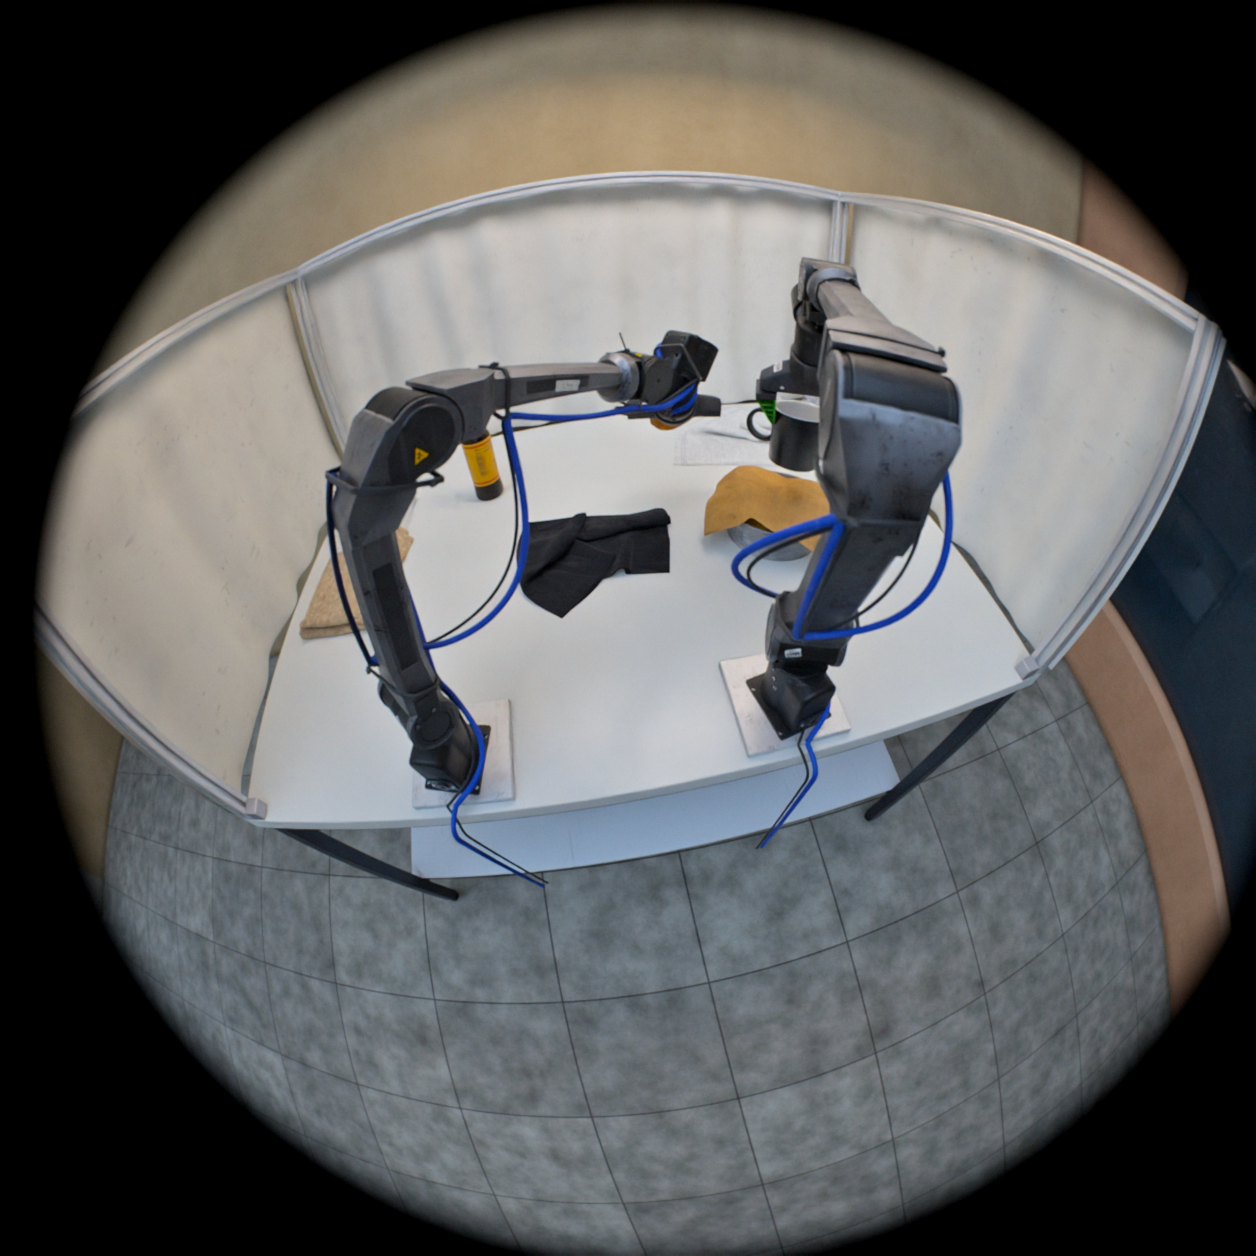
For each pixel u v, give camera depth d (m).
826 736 0.549
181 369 0.295
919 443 0.224
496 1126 0.630
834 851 1.200
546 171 0.644
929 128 0.481
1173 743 0.892
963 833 1.184
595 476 0.923
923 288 0.622
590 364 0.396
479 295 0.791
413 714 0.396
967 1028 0.761
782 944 1.040
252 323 0.456
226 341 0.396
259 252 0.472
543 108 0.470
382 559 0.308
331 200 0.474
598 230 0.725
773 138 0.615
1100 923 0.836
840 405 0.223
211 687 0.452
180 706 0.374
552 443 1.026
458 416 0.285
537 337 0.921
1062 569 0.531
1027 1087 0.502
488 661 0.638
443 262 0.682
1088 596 0.458
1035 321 0.410
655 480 0.907
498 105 0.424
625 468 0.939
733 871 1.183
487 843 1.018
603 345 0.957
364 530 0.280
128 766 1.127
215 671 0.466
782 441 0.645
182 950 0.653
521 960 1.010
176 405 0.309
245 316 0.425
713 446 0.990
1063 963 0.796
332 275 0.591
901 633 0.658
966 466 0.708
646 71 0.407
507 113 0.456
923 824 1.222
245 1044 0.512
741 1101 0.732
